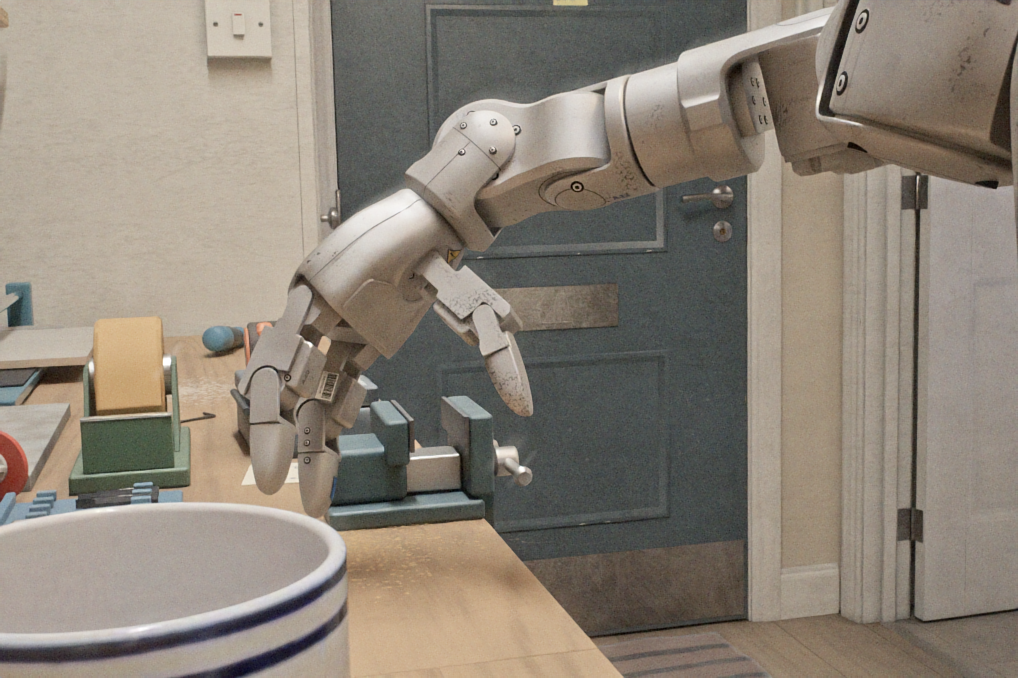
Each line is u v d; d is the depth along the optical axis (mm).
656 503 2949
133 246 1764
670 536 2967
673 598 2985
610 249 2846
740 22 2869
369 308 645
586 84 2796
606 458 2905
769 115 639
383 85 2686
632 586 2956
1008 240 2941
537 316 2820
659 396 2920
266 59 1780
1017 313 2971
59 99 1719
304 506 660
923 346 2929
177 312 1788
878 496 2975
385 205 649
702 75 603
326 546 242
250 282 1809
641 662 2786
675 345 2917
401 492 781
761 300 2945
